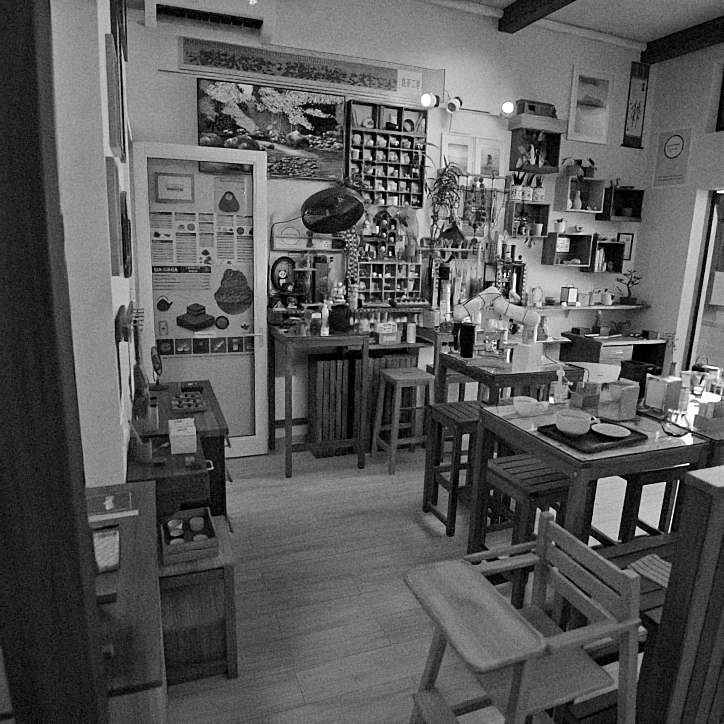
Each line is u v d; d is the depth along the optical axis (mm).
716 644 1436
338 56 4087
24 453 724
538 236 4926
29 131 647
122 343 2093
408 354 4587
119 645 1088
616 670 2264
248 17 3643
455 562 1618
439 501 3742
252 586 2758
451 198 4501
